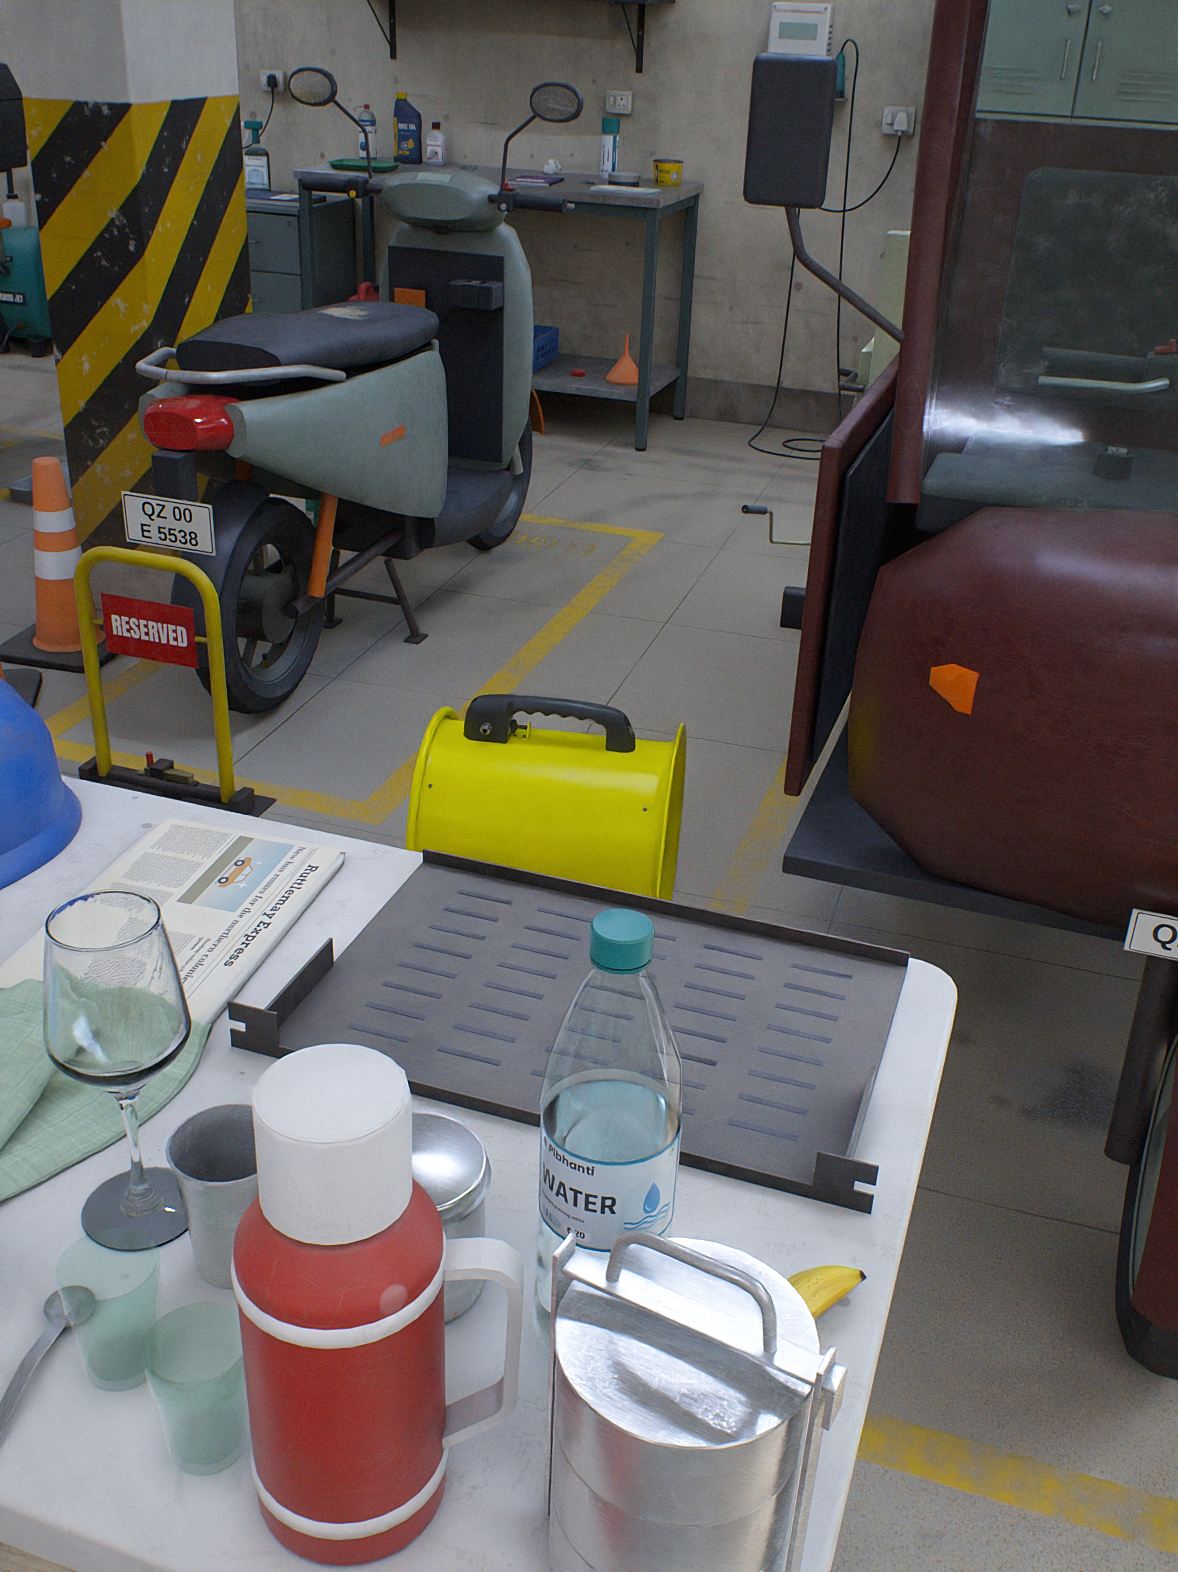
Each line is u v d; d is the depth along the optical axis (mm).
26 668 3470
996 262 2397
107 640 2863
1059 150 2298
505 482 3974
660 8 5228
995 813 1661
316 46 5680
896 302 2502
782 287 5504
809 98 1570
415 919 1290
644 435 5344
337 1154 654
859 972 1244
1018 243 2308
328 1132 654
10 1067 1049
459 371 3890
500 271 3737
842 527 1875
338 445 3075
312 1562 765
